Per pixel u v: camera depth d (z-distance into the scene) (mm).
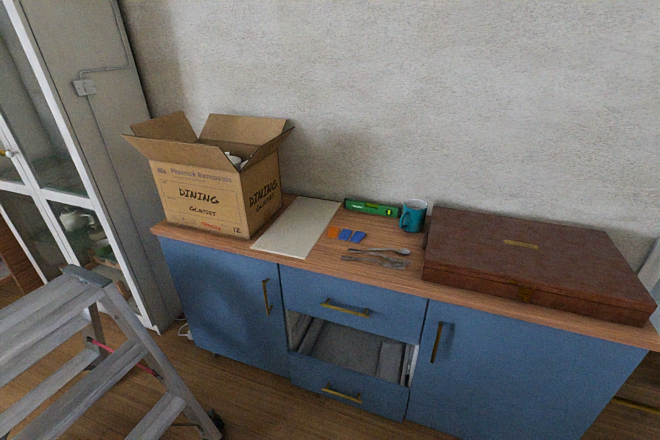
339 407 1382
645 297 742
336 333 1535
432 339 968
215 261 1143
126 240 1424
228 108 1302
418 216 1083
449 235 971
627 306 745
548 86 909
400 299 937
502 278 820
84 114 1171
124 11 1248
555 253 890
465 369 982
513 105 960
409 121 1085
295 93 1174
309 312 1108
